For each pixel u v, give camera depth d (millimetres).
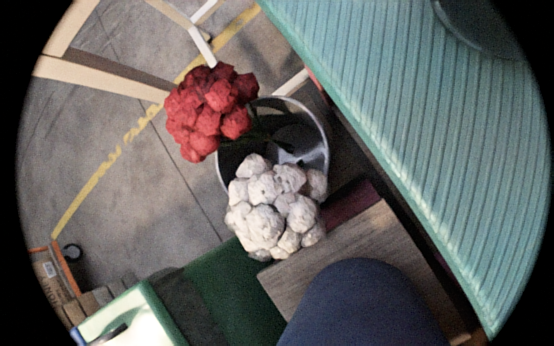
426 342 177
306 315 250
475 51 51
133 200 1118
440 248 67
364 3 58
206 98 311
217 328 363
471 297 61
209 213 990
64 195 1311
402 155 58
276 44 861
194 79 323
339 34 61
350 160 657
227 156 531
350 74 61
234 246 553
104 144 1161
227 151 529
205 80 314
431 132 56
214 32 934
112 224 1179
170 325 301
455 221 55
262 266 598
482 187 53
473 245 54
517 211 51
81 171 1237
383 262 358
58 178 1323
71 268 1352
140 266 1136
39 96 1382
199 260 447
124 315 317
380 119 59
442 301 339
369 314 213
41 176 1402
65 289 1059
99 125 1167
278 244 307
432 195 57
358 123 63
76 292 1087
